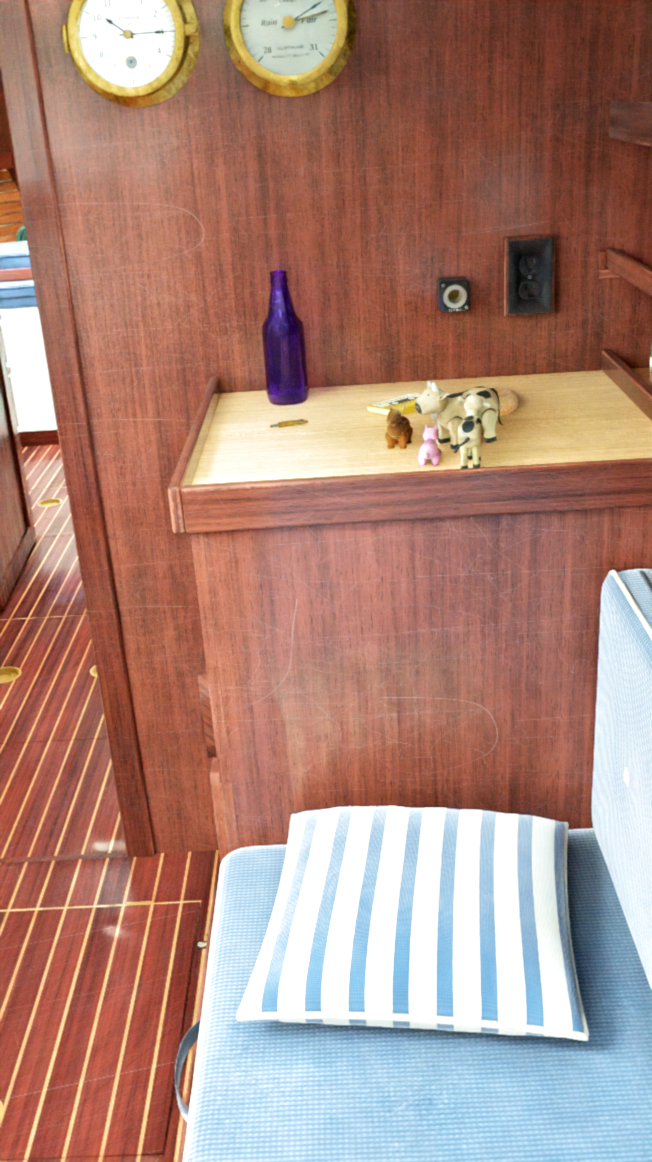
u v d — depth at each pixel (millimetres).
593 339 1821
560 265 1774
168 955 1967
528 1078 1151
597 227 1750
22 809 2403
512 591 1400
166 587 1999
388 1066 1174
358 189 1726
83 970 1945
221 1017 1253
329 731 1482
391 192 1728
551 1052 1179
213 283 1784
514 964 1173
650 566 1387
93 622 2015
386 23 1632
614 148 1703
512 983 1160
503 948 1185
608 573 1370
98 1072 1738
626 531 1368
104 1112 1667
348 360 1835
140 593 2004
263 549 1376
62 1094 1702
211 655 1436
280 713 1471
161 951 1977
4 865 2229
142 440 1889
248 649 1432
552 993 1156
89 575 1977
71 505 1924
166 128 1690
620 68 1657
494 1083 1148
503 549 1377
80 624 3236
